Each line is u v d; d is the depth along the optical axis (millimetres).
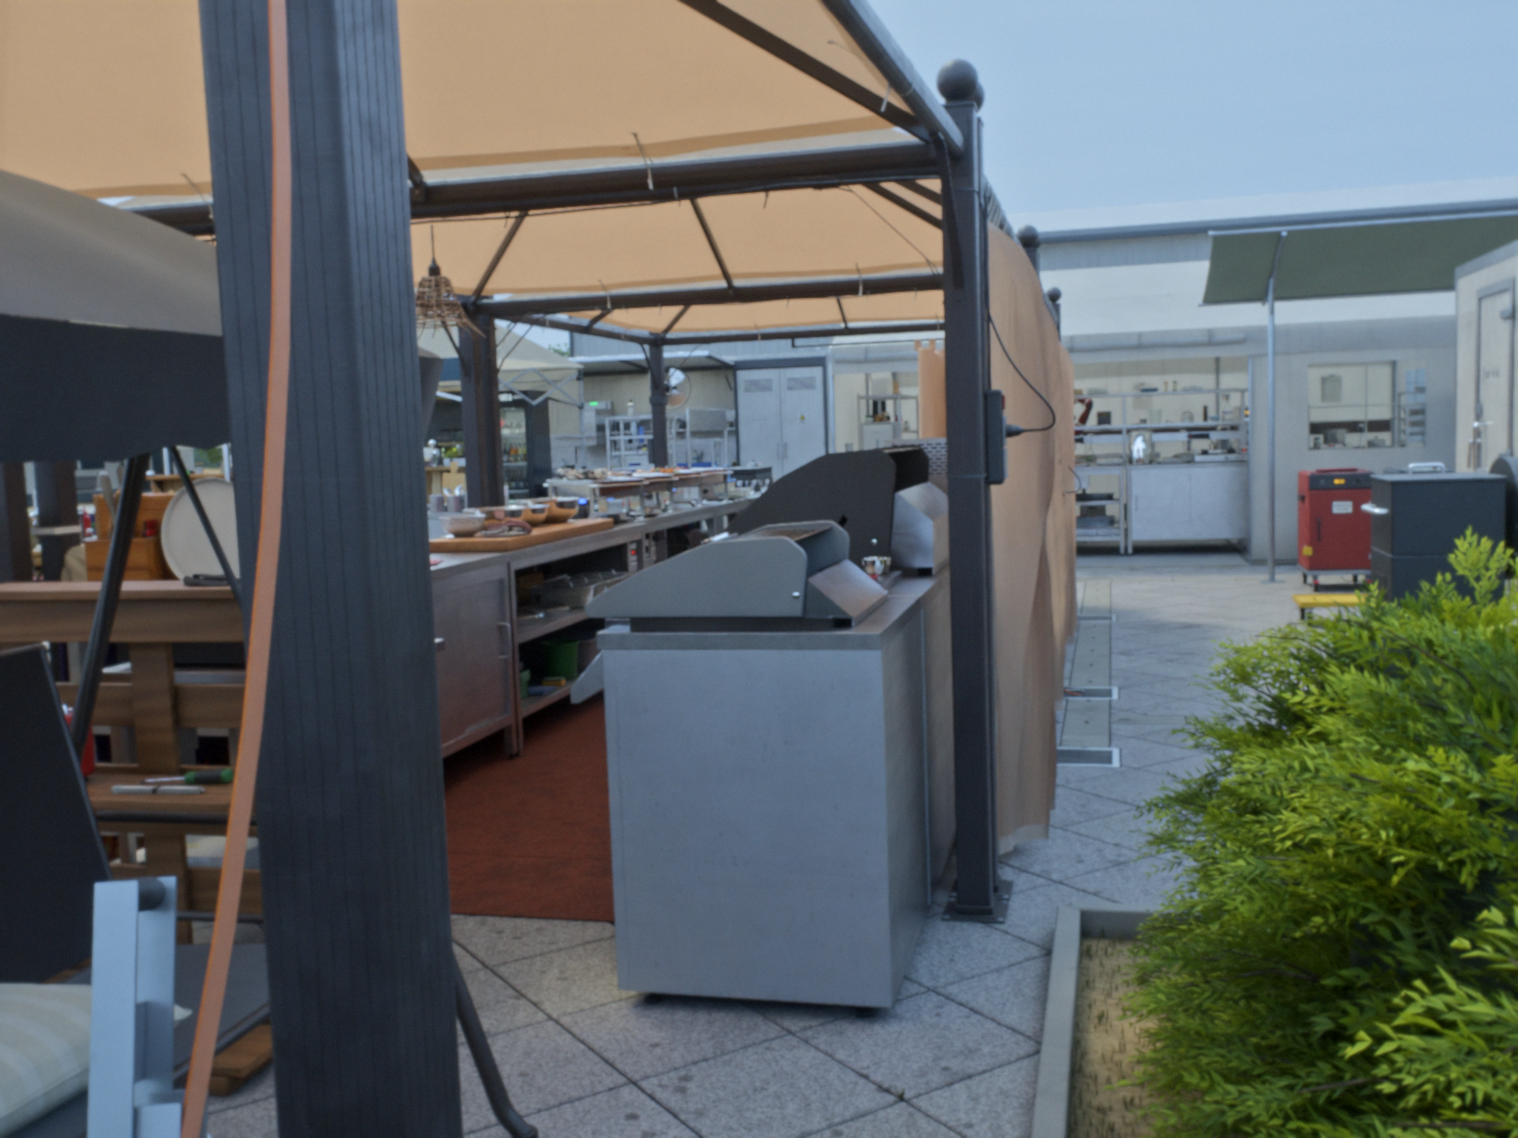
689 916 3269
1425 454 12310
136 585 3200
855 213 6492
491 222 6617
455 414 17282
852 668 3117
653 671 3231
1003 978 3423
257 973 2423
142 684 3280
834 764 3149
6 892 2414
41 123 3958
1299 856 1906
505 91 3661
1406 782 1625
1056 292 9798
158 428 1876
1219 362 16573
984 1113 2756
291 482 866
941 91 3678
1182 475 13838
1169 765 5478
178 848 3300
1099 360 12884
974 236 3679
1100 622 9462
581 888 4211
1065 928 3543
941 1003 3289
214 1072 2957
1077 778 5326
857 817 3148
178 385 1883
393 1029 889
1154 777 5298
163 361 1836
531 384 17127
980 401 3744
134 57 3671
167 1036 653
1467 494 5256
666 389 10772
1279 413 12566
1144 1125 2693
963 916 3841
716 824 3231
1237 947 1775
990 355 3948
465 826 4944
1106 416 14491
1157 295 13697
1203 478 13810
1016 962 3527
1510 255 7513
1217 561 13190
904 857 3398
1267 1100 1500
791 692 3157
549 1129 2756
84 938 2544
